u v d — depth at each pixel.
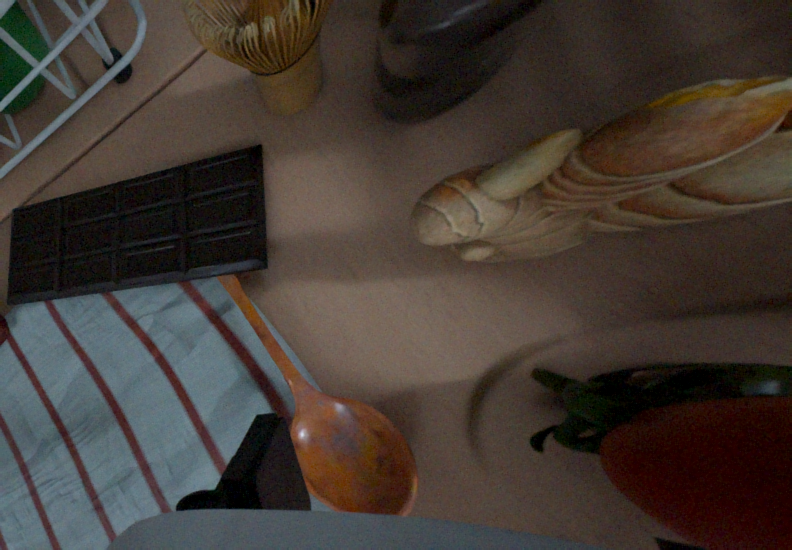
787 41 0.215
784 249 0.209
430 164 0.243
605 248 0.219
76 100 0.321
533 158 0.170
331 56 0.268
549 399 0.221
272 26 0.186
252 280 0.280
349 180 0.258
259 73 0.239
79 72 0.351
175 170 0.298
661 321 0.213
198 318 0.293
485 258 0.226
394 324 0.244
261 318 0.261
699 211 0.181
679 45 0.221
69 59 0.356
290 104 0.265
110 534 0.315
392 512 0.220
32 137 0.370
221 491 0.129
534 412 0.222
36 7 0.375
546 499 0.221
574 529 0.218
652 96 0.221
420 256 0.241
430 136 0.244
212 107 0.298
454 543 0.064
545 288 0.223
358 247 0.254
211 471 0.285
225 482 0.118
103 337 0.327
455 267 0.235
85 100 0.320
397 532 0.068
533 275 0.225
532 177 0.172
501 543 0.064
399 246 0.246
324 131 0.266
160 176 0.302
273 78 0.242
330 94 0.266
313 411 0.251
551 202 0.180
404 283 0.244
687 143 0.157
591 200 0.178
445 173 0.240
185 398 0.295
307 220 0.267
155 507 0.301
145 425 0.307
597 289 0.218
